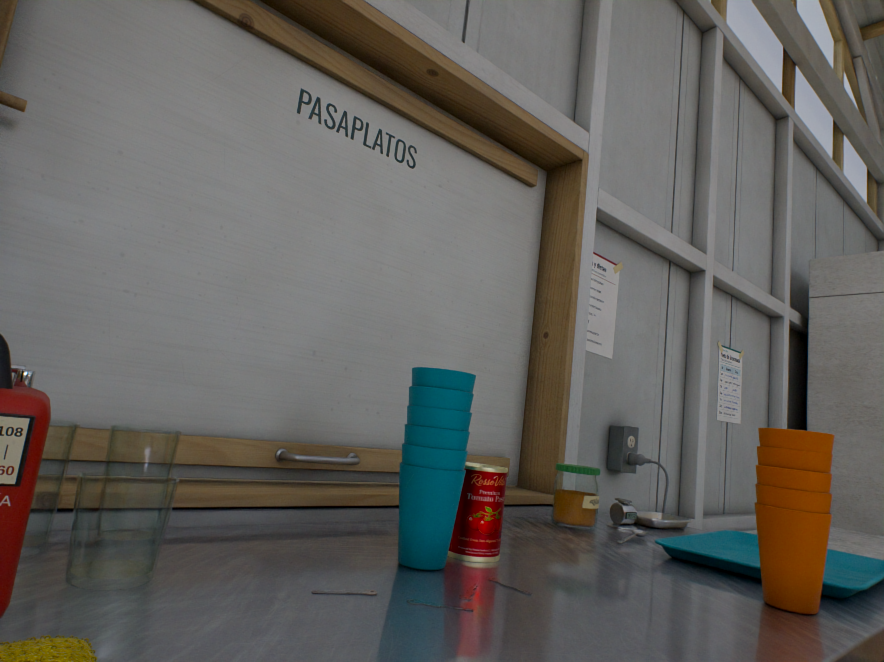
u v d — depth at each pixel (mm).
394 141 1092
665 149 1723
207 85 860
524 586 619
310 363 957
